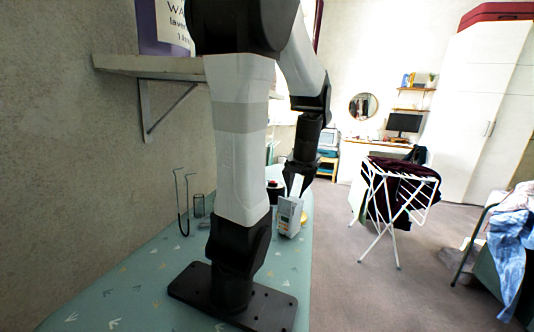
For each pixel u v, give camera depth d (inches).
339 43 130.93
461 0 112.49
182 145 21.49
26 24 9.20
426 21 118.26
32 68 9.59
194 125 23.11
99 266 14.30
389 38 124.34
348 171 130.13
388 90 131.78
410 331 44.86
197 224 18.81
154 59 11.08
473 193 115.96
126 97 14.48
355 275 59.17
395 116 129.64
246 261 11.38
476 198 116.29
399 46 124.29
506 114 103.04
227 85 7.94
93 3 11.66
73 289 12.81
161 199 19.52
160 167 18.77
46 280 11.34
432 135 120.54
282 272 14.78
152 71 11.30
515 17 95.13
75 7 10.87
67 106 11.14
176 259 15.14
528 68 96.54
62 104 10.91
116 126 14.05
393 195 75.21
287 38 8.15
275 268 15.09
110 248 14.94
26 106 9.58
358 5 123.43
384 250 71.37
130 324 10.58
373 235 79.78
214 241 11.85
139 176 16.58
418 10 117.75
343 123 143.28
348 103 139.13
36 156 10.18
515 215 42.76
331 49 132.83
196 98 22.74
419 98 129.14
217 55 7.75
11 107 9.11
